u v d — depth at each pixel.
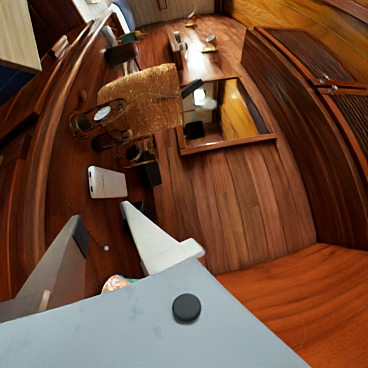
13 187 0.142
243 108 0.656
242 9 0.846
